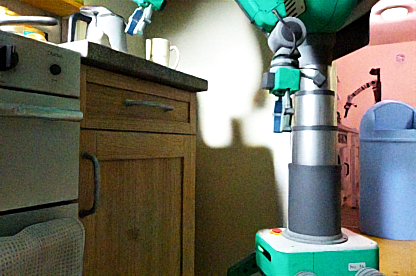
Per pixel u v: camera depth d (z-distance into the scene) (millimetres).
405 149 2545
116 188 851
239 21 1597
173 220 1061
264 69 1532
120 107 865
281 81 770
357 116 5792
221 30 1639
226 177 1604
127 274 883
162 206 1013
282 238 1074
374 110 2706
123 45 1164
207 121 1660
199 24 1698
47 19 806
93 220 777
